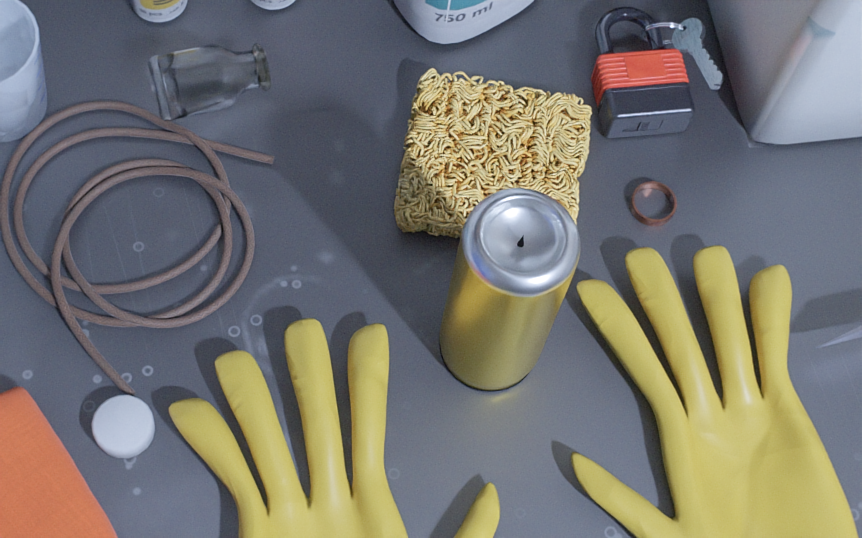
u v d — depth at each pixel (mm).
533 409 723
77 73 786
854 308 760
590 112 780
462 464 708
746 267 766
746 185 787
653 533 681
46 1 804
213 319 731
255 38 804
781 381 719
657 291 730
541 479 708
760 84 765
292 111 786
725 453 715
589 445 717
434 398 721
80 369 714
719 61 821
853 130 792
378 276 748
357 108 790
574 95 780
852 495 716
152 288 735
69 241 743
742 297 758
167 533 683
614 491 688
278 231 754
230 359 701
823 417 733
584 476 693
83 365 715
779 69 741
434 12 779
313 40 806
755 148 798
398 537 675
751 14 766
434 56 808
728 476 711
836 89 744
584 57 815
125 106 774
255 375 698
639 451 718
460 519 696
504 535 694
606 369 735
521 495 703
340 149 778
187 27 804
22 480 668
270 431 686
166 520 685
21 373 711
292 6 815
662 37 825
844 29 691
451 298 664
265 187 765
